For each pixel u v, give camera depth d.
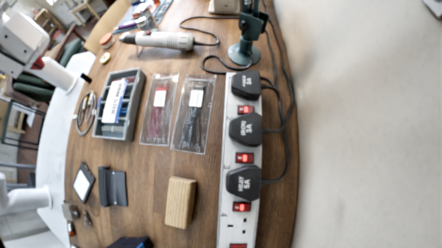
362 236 0.066
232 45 0.309
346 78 0.129
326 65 0.168
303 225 0.178
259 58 0.299
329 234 0.113
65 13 1.271
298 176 0.232
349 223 0.090
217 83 0.284
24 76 0.328
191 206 0.202
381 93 0.079
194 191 0.212
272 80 0.288
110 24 0.386
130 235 0.190
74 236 0.160
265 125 0.259
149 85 0.285
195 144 0.249
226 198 0.185
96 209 0.199
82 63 0.434
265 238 0.197
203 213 0.213
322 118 0.183
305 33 0.216
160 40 0.268
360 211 0.083
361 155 0.102
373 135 0.089
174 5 0.385
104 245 0.171
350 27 0.105
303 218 0.185
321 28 0.164
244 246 0.157
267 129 0.198
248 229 0.170
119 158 0.238
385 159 0.071
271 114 0.266
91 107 0.260
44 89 0.558
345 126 0.133
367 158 0.093
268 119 0.263
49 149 0.311
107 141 0.248
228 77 0.241
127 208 0.208
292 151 0.245
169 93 0.279
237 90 0.210
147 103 0.273
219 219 0.175
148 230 0.197
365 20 0.079
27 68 0.084
